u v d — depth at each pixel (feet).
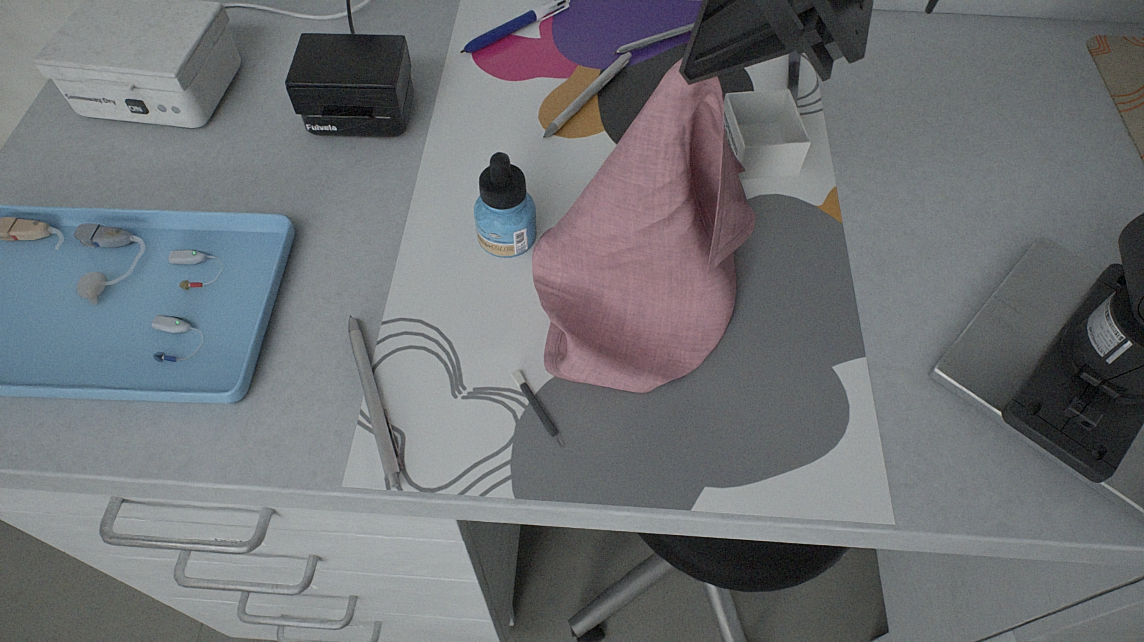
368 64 2.134
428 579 2.598
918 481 1.699
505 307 1.941
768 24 1.296
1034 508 1.668
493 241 1.969
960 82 2.458
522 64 2.472
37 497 2.097
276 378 1.820
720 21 1.325
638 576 4.113
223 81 2.331
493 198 1.861
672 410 1.786
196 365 1.826
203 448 1.718
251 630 3.718
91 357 1.834
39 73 3.246
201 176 2.181
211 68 2.259
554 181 2.187
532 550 4.535
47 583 4.389
